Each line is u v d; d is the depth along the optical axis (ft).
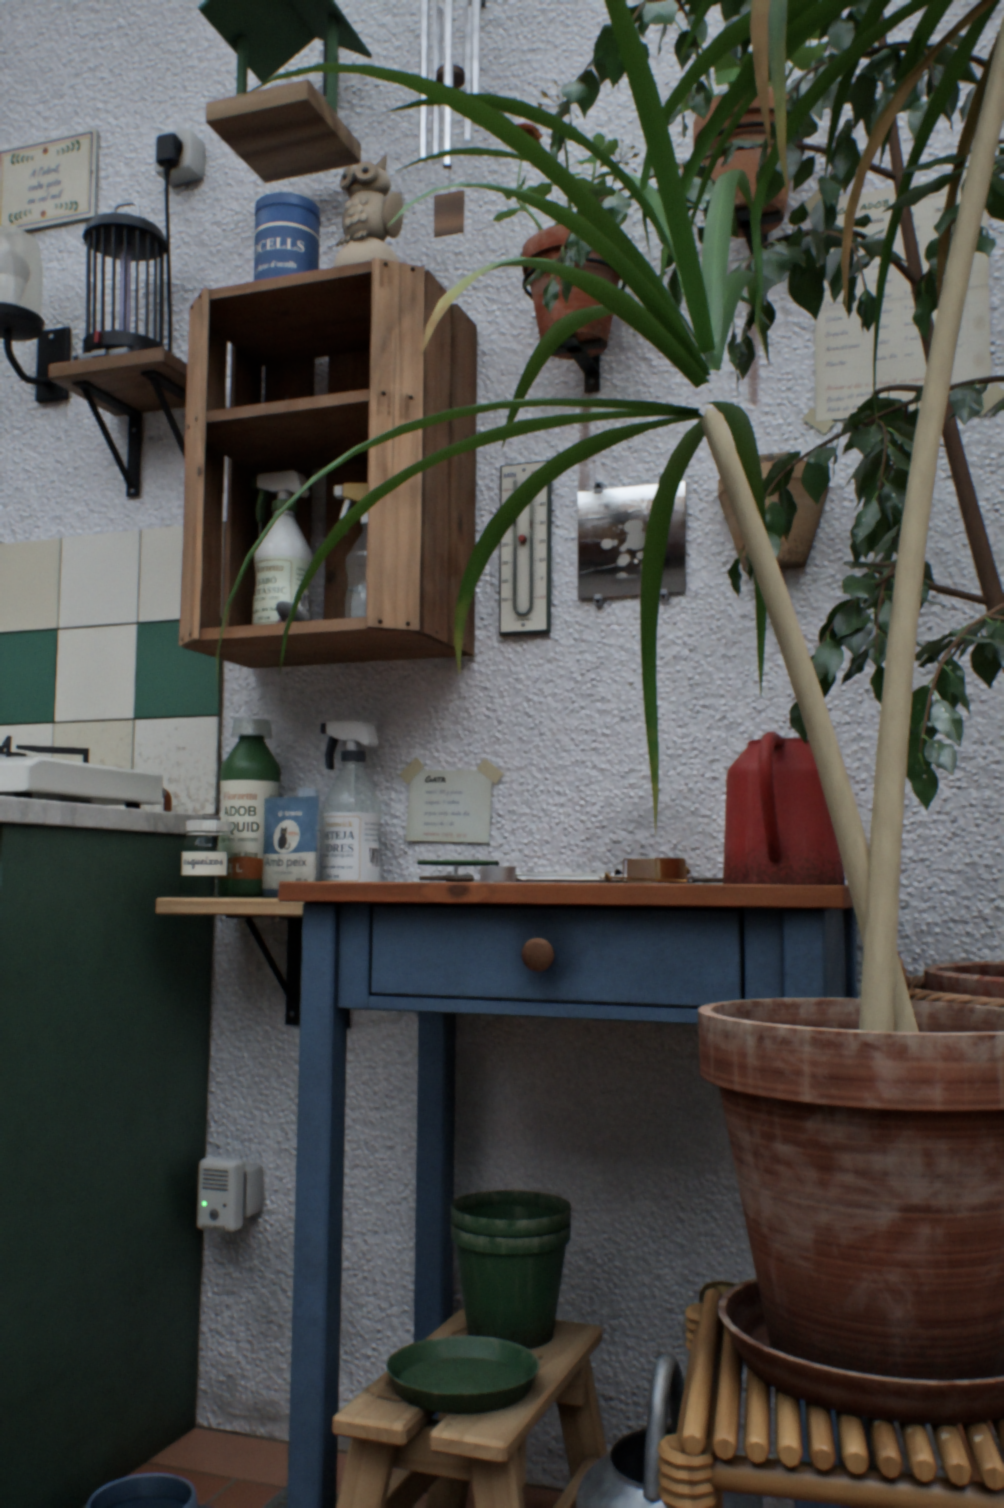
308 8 5.965
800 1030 2.339
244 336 5.999
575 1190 5.434
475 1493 4.025
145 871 5.649
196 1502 4.975
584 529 5.683
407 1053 5.755
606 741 5.578
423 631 5.281
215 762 6.215
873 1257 2.327
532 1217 5.051
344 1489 4.170
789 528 3.745
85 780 5.383
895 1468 2.160
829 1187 2.351
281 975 5.856
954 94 3.486
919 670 5.153
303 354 6.194
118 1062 5.438
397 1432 4.026
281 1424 5.790
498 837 5.708
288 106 5.656
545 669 5.712
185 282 6.596
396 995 4.490
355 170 5.689
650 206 2.794
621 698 5.574
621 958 4.173
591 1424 4.769
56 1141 5.063
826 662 3.559
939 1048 2.263
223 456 5.993
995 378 3.805
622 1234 5.348
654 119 2.581
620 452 5.688
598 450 2.930
